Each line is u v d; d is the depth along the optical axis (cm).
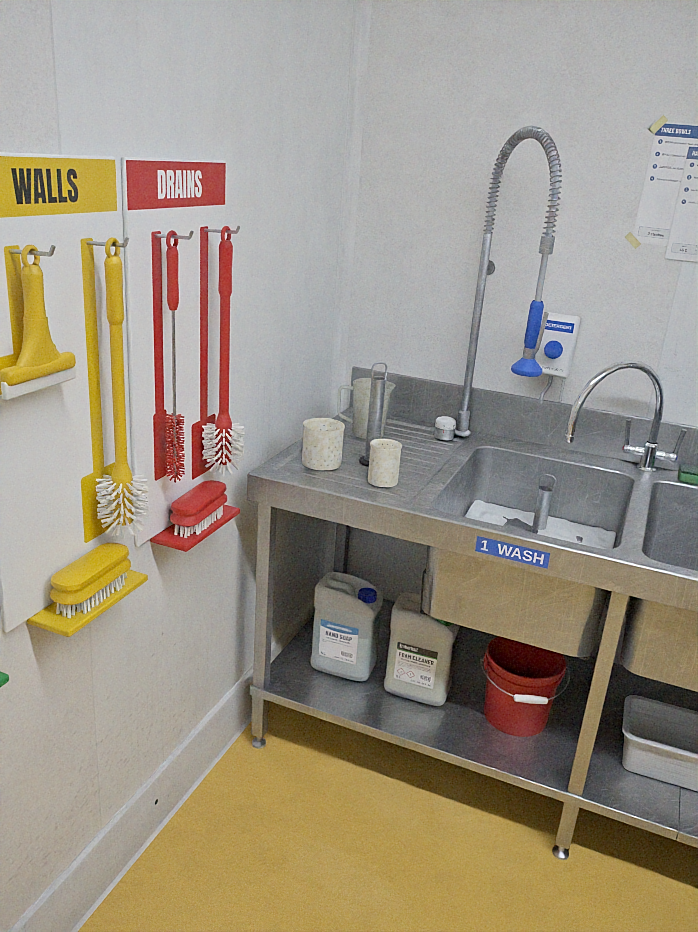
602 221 217.7
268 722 251.1
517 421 243.7
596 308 225.7
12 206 122.9
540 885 201.9
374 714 224.7
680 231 210.9
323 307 243.1
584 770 198.3
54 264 133.6
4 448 131.8
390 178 236.2
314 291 234.6
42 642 153.2
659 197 210.4
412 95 226.2
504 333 238.1
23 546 140.9
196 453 189.1
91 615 149.3
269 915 188.6
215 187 173.1
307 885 196.9
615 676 249.9
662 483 221.5
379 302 250.1
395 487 204.9
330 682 236.7
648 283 218.3
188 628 206.2
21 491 137.5
